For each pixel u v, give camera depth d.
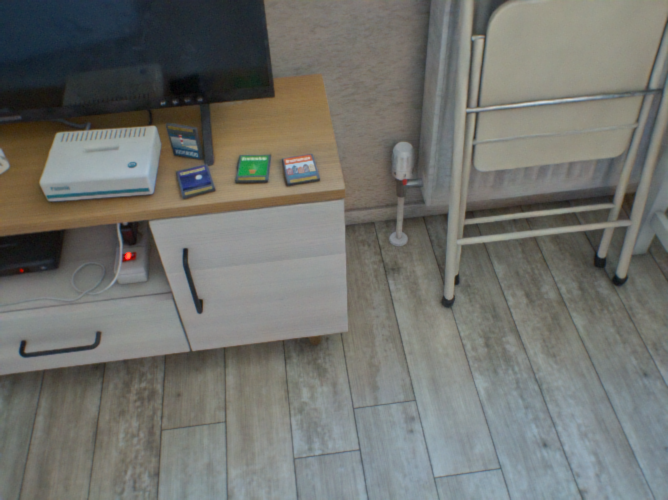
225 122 1.202
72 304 1.223
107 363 1.451
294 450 1.302
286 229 1.124
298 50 1.343
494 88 1.234
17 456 1.310
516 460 1.276
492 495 1.232
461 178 1.362
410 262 1.625
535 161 1.362
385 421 1.339
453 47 1.248
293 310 1.290
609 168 1.535
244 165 1.108
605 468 1.261
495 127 1.293
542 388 1.380
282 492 1.246
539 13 1.145
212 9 1.027
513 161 1.355
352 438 1.316
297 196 1.072
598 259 1.573
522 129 1.304
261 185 1.084
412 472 1.266
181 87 1.120
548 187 1.543
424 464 1.276
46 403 1.388
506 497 1.229
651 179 1.386
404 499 1.231
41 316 1.205
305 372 1.422
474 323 1.497
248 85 1.134
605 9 1.156
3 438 1.337
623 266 1.518
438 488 1.243
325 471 1.272
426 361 1.432
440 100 1.319
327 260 1.196
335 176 1.094
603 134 1.338
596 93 1.270
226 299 1.239
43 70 1.064
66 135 1.114
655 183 1.474
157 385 1.410
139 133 1.112
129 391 1.402
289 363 1.438
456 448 1.296
